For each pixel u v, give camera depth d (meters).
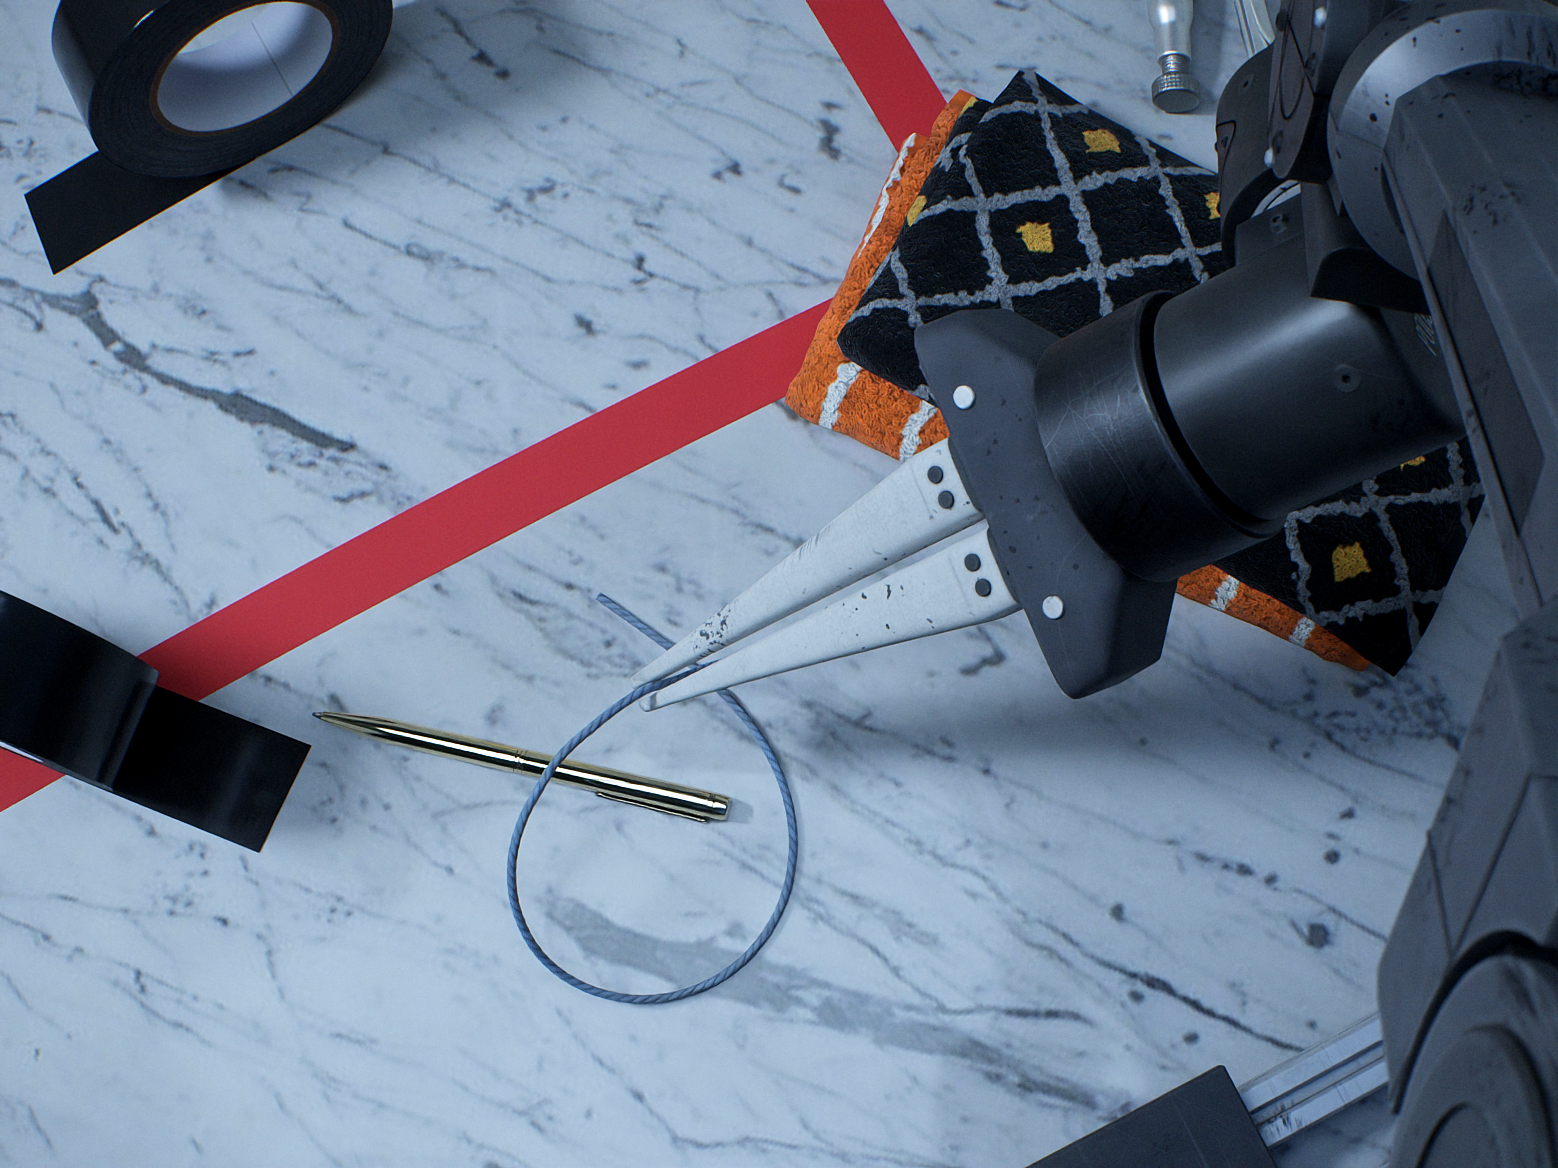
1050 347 0.440
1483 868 0.169
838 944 0.595
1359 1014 0.592
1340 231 0.362
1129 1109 0.588
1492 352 0.240
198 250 0.626
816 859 0.598
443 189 0.628
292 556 0.611
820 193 0.627
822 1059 0.590
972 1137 0.587
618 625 0.608
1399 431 0.393
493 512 0.613
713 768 0.602
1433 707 0.604
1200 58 0.634
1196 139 0.630
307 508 0.613
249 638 0.608
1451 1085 0.166
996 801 0.601
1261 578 0.579
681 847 0.599
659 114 0.631
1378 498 0.579
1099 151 0.598
